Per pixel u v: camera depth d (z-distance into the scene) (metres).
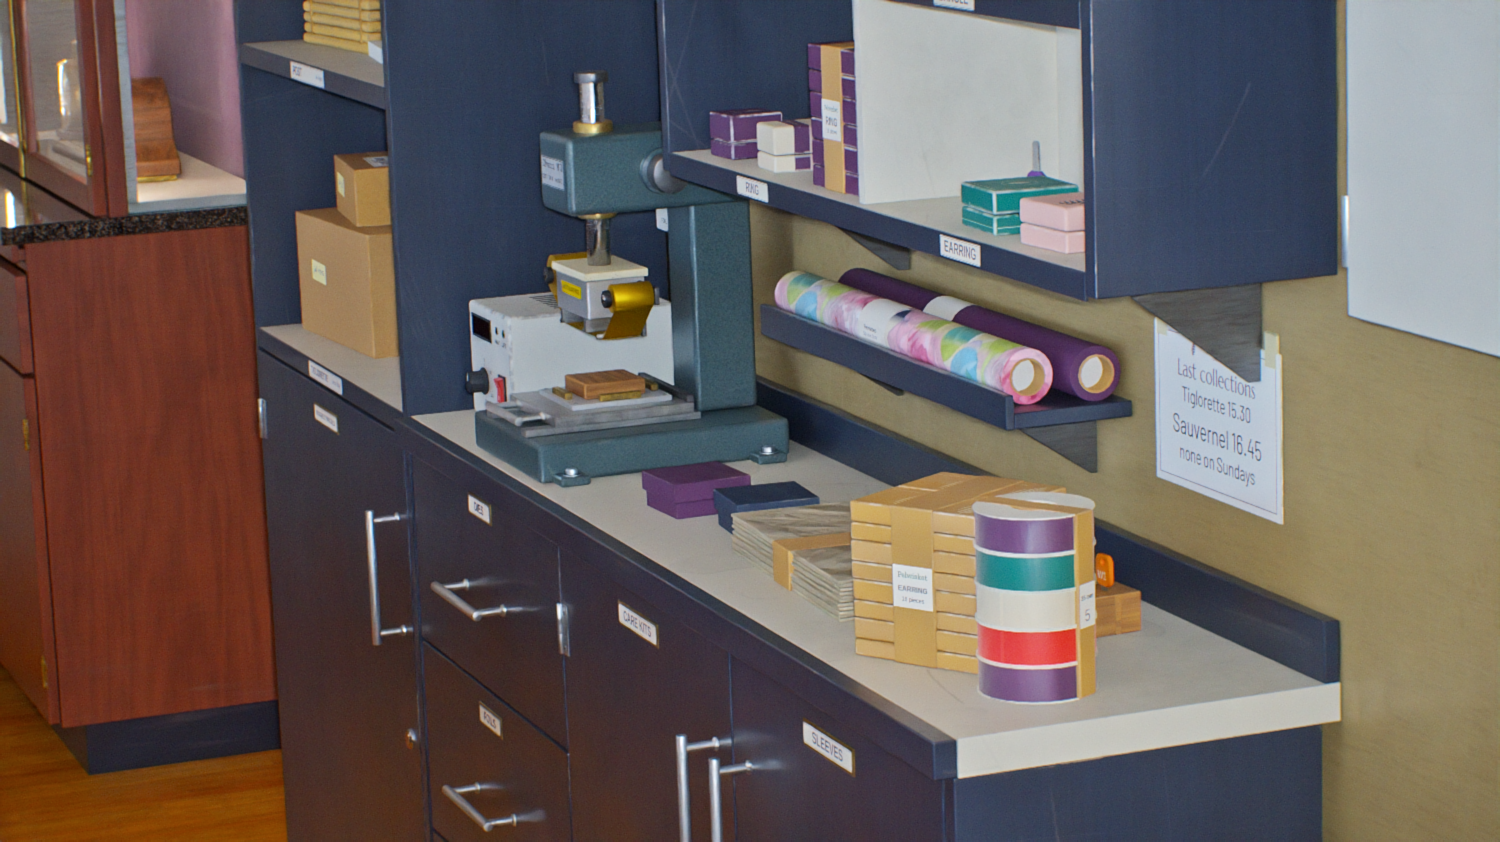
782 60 3.542
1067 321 3.207
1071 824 2.753
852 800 2.903
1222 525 2.977
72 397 5.771
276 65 4.419
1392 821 2.771
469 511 3.831
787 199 3.239
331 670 4.476
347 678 4.404
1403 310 2.486
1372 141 2.500
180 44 6.360
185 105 6.374
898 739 2.760
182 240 5.793
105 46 5.697
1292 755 2.814
